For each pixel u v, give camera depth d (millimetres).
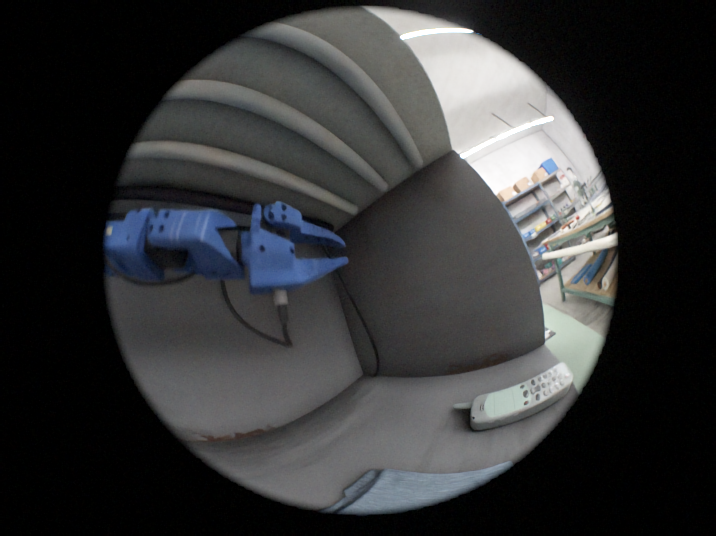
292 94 65
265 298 208
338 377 233
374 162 194
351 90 79
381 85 75
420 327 214
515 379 63
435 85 689
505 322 125
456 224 188
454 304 183
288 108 72
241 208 160
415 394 153
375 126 132
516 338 106
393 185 259
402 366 224
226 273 82
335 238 143
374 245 288
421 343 209
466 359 154
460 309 176
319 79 57
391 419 112
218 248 54
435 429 68
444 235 200
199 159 59
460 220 183
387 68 51
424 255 221
